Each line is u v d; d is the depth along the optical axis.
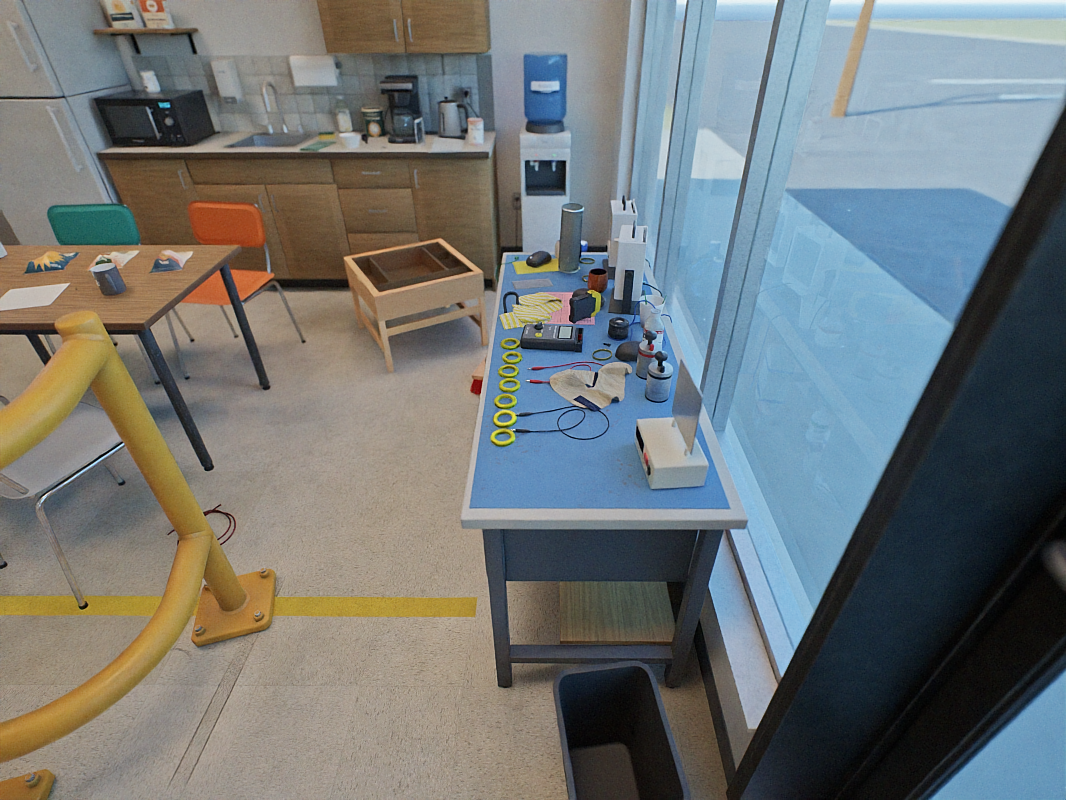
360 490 2.287
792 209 5.303
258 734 1.529
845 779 1.221
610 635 1.560
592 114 3.719
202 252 2.438
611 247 2.074
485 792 1.415
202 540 1.589
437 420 2.665
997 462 0.681
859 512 2.184
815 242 4.588
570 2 3.362
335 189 3.416
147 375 2.994
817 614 0.939
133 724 1.552
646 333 1.529
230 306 3.664
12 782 1.410
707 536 1.228
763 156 1.485
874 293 3.795
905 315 3.532
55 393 1.056
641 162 3.471
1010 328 0.573
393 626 1.791
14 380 2.960
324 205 3.473
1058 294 0.550
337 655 1.712
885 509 0.752
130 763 1.472
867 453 2.466
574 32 3.451
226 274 2.504
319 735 1.526
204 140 3.550
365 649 1.728
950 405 0.632
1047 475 0.693
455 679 1.651
